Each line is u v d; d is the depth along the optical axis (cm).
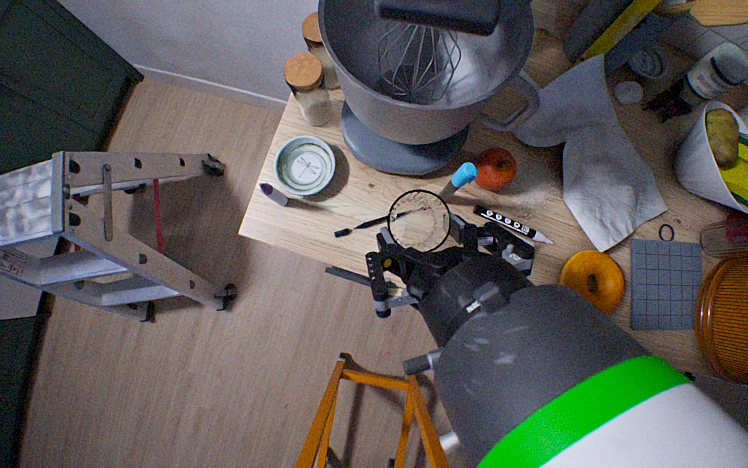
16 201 61.5
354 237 44.8
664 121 46.6
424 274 22.2
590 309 12.6
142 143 141.8
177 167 108.6
